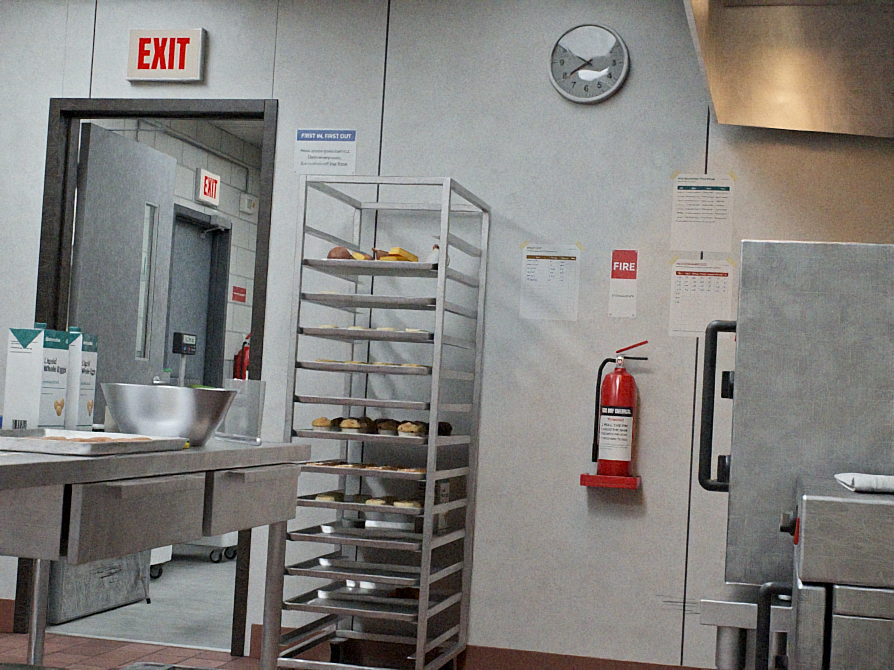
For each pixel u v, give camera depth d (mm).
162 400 3002
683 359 5137
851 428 2254
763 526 2277
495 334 5301
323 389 5445
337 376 5435
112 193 6193
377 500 4699
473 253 5155
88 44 5751
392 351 5389
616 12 5261
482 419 5295
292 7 5558
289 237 5509
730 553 2287
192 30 5603
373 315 5414
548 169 5288
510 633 5228
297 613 5421
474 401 5242
